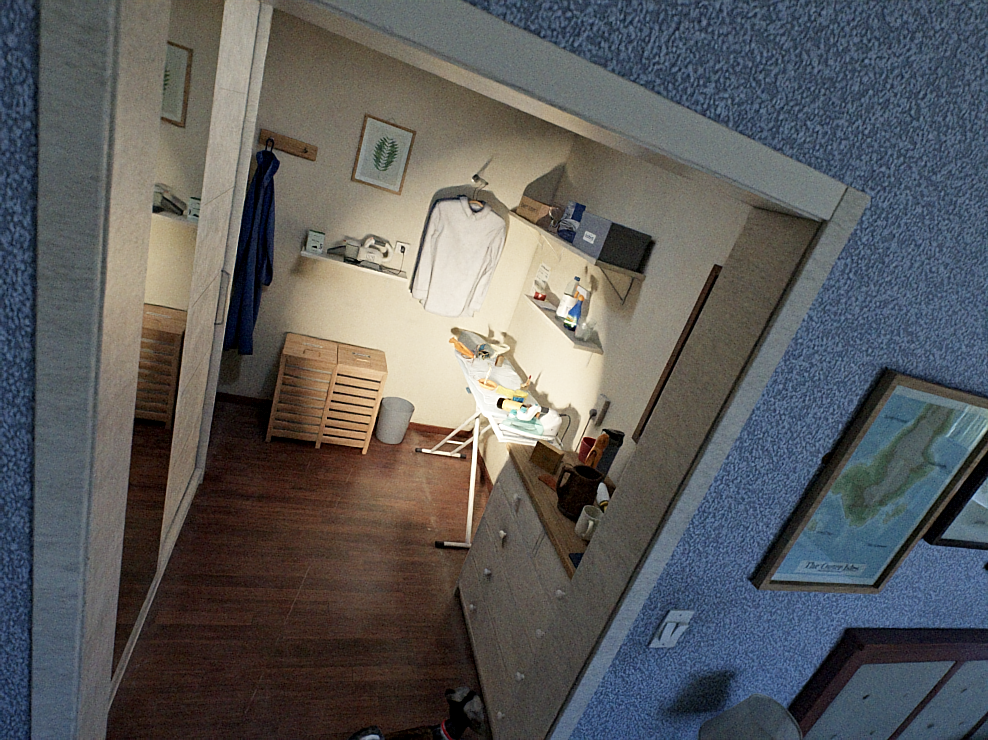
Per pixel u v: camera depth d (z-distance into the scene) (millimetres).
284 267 3228
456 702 1693
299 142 2947
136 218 653
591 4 605
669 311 2159
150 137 645
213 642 2000
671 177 2320
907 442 1106
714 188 886
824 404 1005
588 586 1202
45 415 629
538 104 661
